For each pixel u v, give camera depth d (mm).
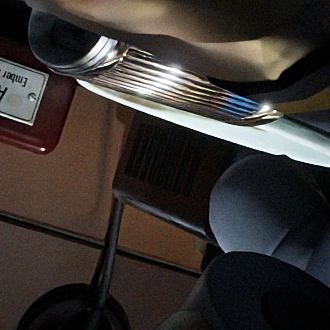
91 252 567
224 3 57
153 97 183
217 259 70
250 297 67
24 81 309
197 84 175
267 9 58
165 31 62
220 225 128
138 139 464
